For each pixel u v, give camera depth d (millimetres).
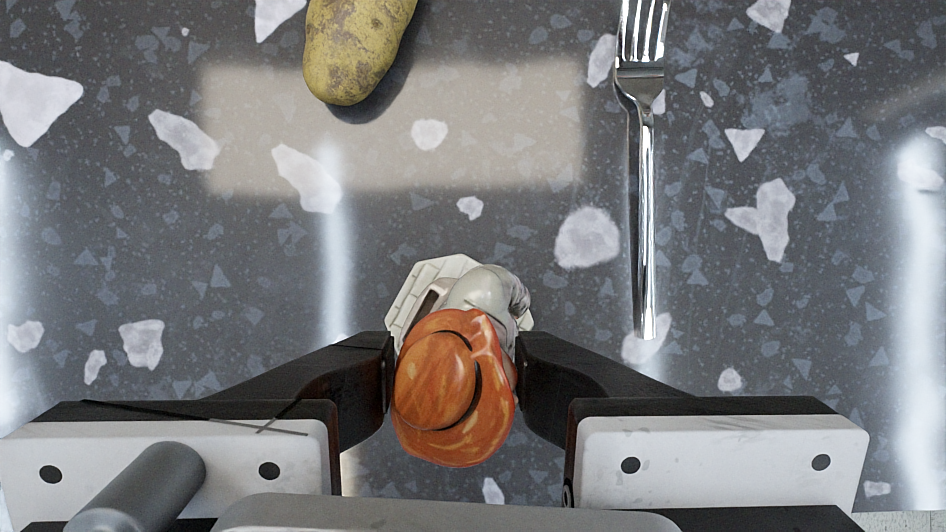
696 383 247
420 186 245
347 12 211
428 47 245
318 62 215
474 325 117
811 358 248
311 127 244
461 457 120
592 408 72
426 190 245
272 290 244
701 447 67
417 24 245
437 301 194
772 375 247
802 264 247
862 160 248
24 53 243
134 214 243
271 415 68
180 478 59
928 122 248
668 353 247
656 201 246
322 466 65
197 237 244
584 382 108
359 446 245
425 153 245
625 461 67
